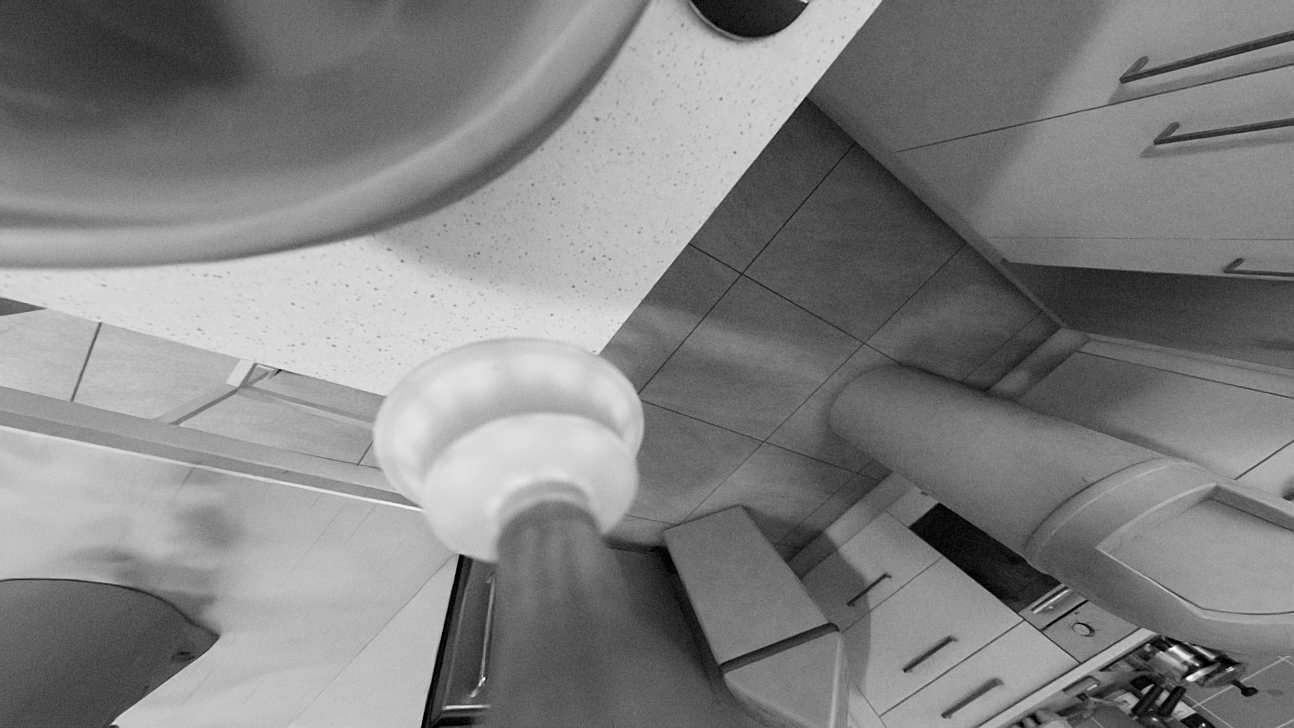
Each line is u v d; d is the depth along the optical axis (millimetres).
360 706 757
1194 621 735
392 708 776
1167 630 782
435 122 123
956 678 1319
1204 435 1182
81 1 134
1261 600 705
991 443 1064
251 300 197
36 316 842
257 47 149
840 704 1019
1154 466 860
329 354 218
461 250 208
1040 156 767
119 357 914
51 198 98
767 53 197
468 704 853
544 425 82
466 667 919
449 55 140
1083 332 1486
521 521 62
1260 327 962
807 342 1373
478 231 206
